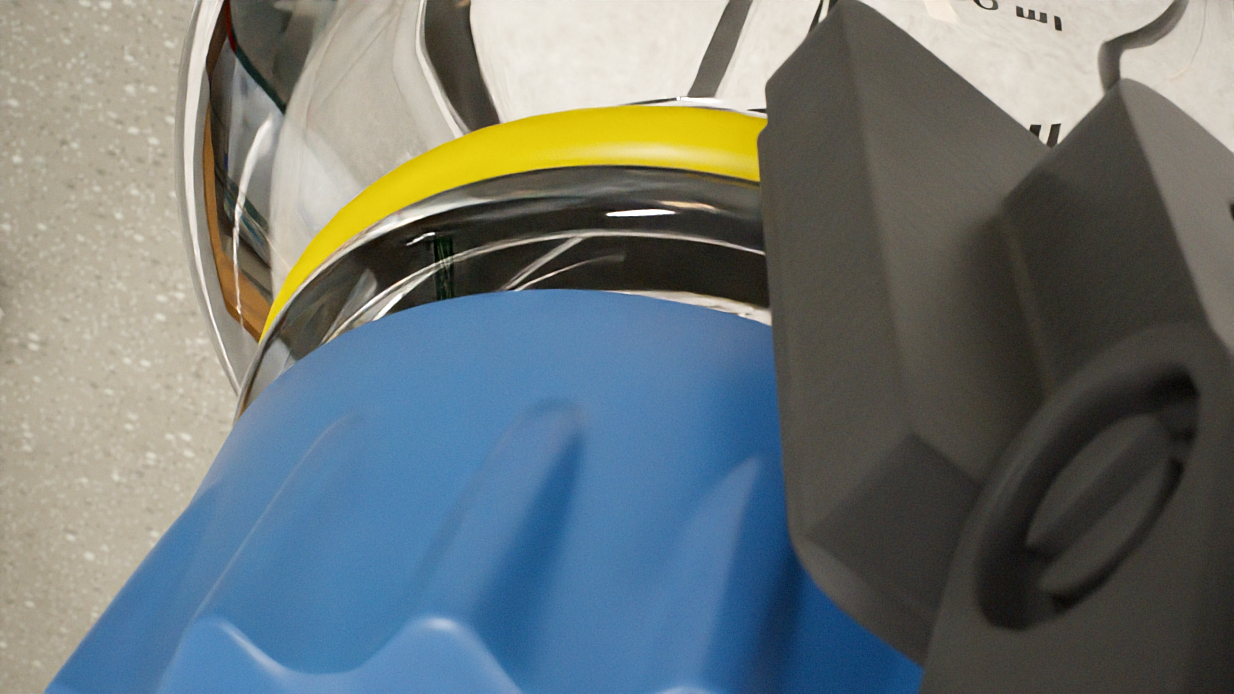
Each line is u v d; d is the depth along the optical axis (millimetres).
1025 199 108
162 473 1653
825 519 85
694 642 104
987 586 80
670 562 109
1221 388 74
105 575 1733
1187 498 72
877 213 97
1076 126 108
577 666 104
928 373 88
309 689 105
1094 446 79
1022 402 93
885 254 94
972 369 92
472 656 103
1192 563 70
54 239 1555
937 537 85
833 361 92
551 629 105
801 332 96
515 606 105
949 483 84
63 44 1458
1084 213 102
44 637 1795
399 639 104
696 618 105
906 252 96
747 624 105
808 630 108
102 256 1551
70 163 1513
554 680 104
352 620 107
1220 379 74
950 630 79
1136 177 100
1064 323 98
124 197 1516
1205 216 100
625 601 107
